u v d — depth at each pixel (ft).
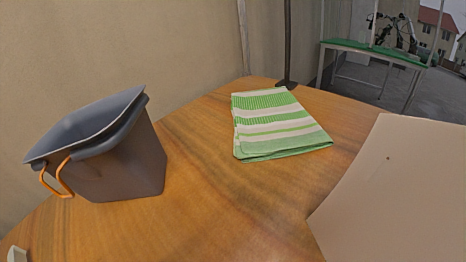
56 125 0.407
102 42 0.696
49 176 0.542
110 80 0.856
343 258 0.232
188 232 0.450
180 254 0.376
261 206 0.527
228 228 0.463
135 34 0.869
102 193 0.464
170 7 0.971
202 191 0.605
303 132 0.819
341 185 0.252
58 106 0.564
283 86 1.277
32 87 0.359
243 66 1.992
